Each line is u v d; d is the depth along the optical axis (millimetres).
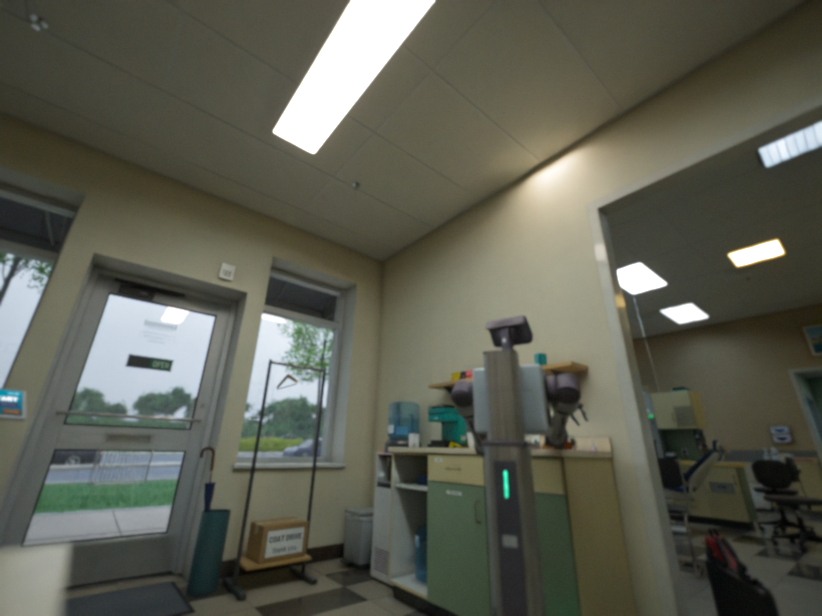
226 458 2842
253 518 2849
